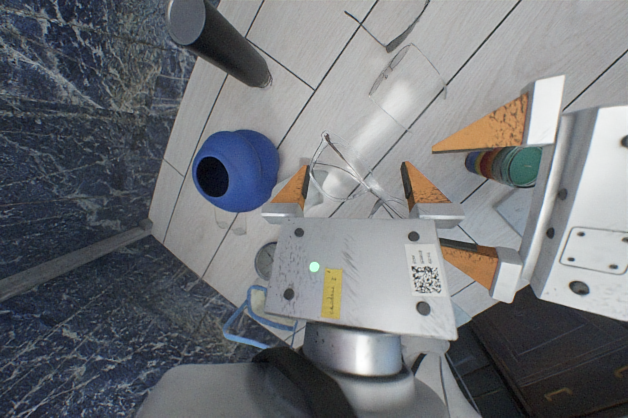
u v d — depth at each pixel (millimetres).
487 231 419
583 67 276
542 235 78
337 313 80
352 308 80
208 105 472
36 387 297
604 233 57
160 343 485
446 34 315
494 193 388
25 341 326
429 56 334
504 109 75
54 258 430
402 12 319
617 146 50
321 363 68
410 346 425
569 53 276
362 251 93
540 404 618
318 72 391
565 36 269
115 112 358
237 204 339
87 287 462
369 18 335
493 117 79
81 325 403
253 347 646
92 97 306
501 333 898
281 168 487
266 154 360
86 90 291
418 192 117
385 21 331
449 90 346
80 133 325
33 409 278
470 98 341
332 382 54
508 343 844
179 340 520
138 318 493
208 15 193
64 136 305
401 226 95
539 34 279
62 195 363
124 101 359
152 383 414
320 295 86
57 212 373
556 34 272
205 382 59
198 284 694
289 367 62
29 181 296
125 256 587
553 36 274
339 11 341
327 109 414
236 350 602
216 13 205
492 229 415
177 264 695
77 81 273
